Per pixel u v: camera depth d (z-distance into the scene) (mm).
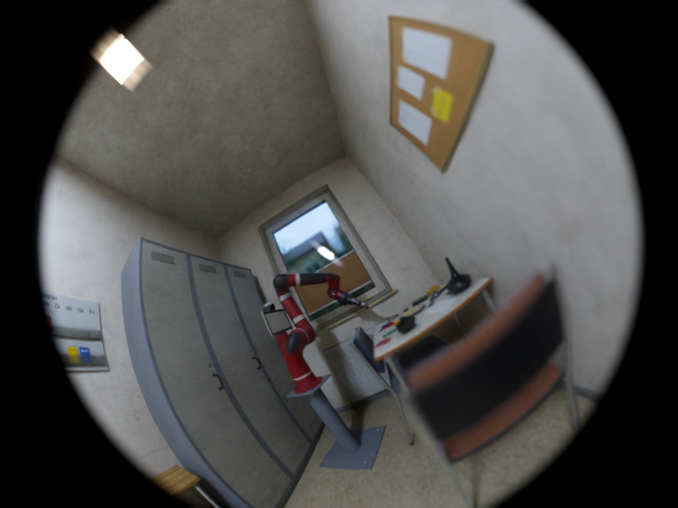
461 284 763
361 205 1815
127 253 693
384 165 1260
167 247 782
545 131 174
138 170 721
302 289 1799
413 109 587
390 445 602
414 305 1210
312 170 2011
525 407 152
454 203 745
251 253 1908
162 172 918
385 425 821
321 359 1468
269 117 1162
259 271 1827
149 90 371
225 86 734
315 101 1223
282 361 1301
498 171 406
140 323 426
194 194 1332
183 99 611
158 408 292
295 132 1432
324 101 1259
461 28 153
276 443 595
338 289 1302
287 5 376
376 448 610
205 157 1117
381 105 780
